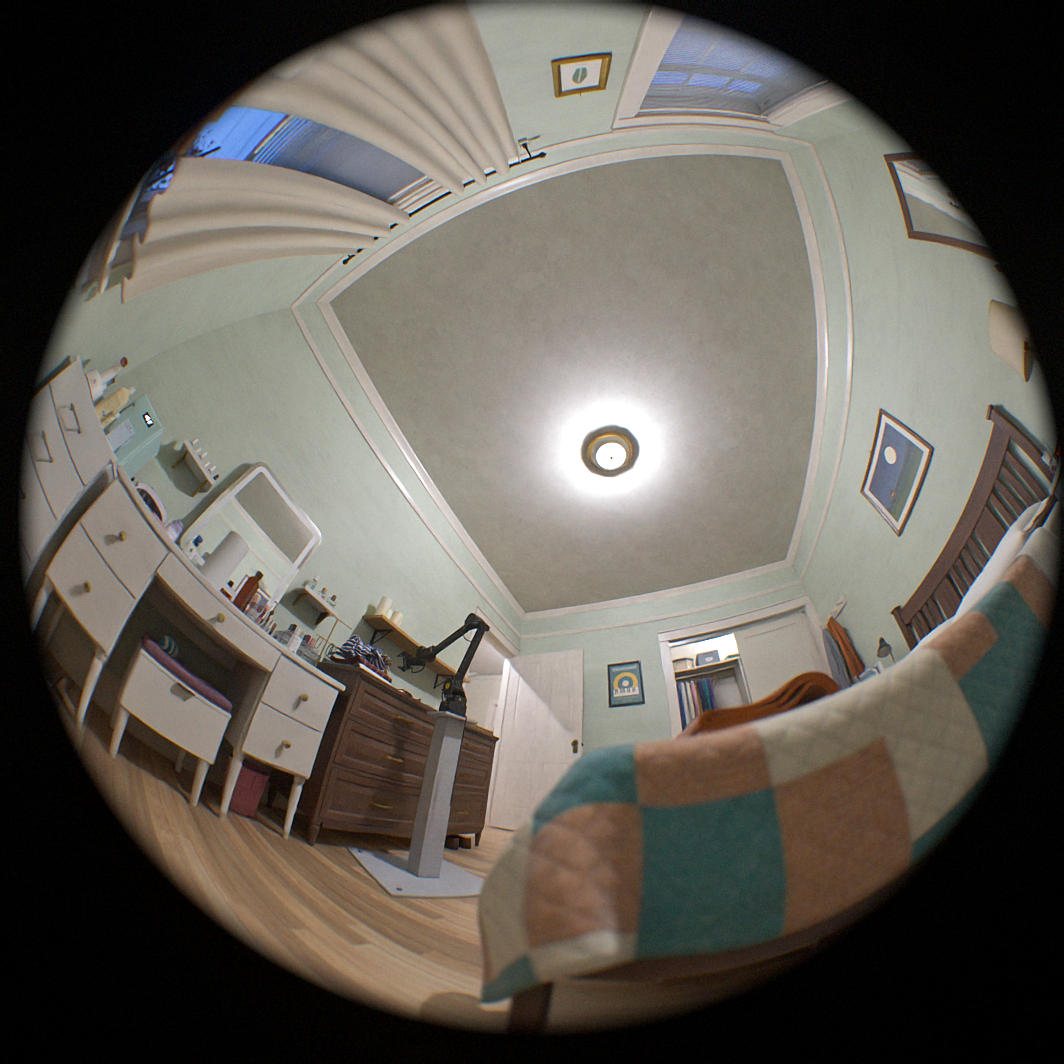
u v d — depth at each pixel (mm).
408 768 1082
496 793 2200
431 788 862
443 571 2635
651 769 310
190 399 754
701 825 213
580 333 1796
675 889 143
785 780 209
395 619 1718
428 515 2615
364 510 1904
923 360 598
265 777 558
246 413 1097
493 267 1535
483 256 1486
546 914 124
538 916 124
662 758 321
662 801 264
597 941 81
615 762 335
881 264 557
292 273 969
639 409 2108
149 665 292
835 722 228
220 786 431
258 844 258
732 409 1998
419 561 2355
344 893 259
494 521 2947
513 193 1193
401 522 2253
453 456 2500
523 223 1333
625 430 2230
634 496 2623
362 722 979
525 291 1636
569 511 2793
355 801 742
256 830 326
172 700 324
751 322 1549
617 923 114
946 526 672
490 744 1762
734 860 147
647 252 1387
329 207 587
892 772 106
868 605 1496
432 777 905
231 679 732
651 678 2780
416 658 1604
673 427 2166
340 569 1603
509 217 1307
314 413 1578
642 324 1708
